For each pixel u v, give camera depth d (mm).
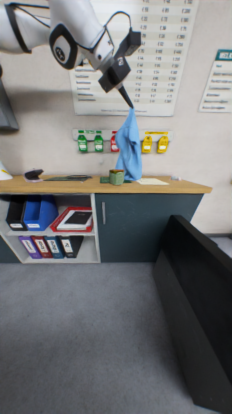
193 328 423
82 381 464
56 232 749
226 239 1315
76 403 422
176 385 458
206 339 363
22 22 378
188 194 578
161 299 708
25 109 695
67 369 491
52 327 613
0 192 557
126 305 709
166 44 565
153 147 819
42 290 785
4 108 643
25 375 476
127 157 614
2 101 631
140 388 451
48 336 581
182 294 495
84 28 324
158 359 517
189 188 539
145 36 550
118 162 650
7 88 644
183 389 450
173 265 535
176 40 558
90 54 367
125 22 528
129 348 547
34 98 669
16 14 365
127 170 683
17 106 687
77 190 536
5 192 557
